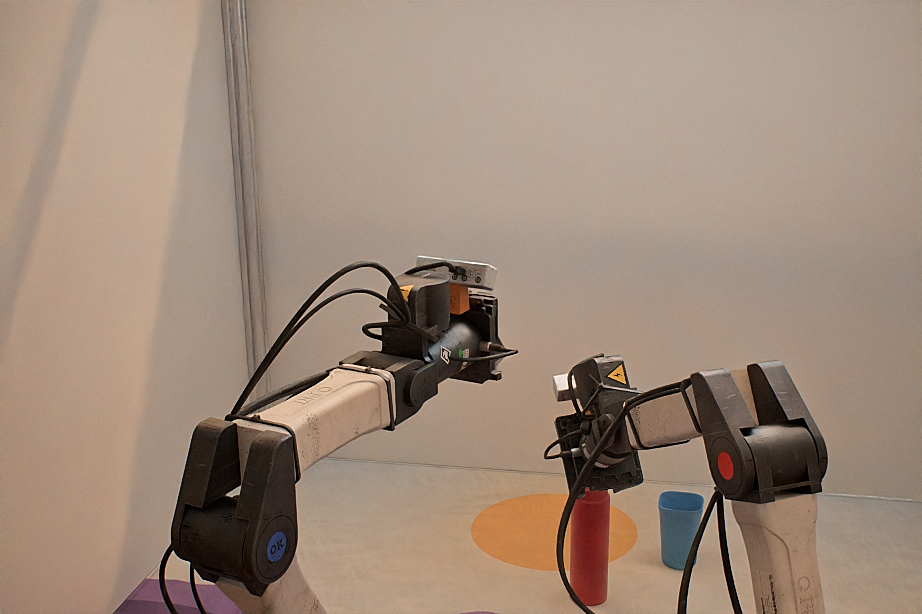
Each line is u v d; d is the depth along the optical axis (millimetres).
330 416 1111
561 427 1535
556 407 2053
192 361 1891
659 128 1885
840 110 1823
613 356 1434
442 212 1996
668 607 1664
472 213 1986
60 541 1528
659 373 1998
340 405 1123
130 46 1651
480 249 2001
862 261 1880
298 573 1094
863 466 1973
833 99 1821
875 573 1746
